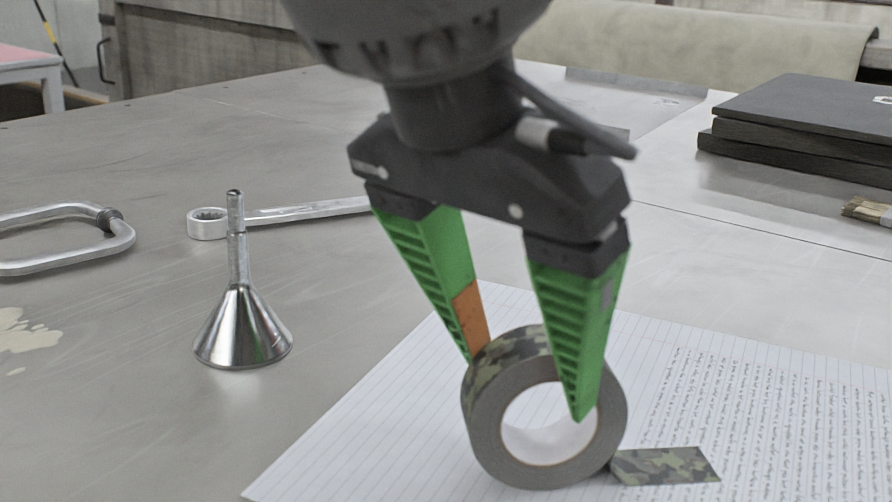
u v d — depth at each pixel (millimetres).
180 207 787
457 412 489
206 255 686
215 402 489
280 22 2326
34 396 487
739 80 1626
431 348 557
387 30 261
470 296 413
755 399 516
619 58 1748
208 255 686
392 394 503
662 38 1692
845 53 1516
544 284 346
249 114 1129
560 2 1829
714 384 531
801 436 482
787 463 457
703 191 902
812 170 979
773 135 982
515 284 660
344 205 777
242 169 903
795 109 1010
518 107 319
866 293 674
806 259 736
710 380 535
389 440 460
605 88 1396
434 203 379
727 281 684
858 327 617
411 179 349
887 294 674
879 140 915
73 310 587
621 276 337
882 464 460
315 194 838
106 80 2811
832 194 913
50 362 522
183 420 471
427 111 304
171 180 859
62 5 6063
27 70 2817
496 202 318
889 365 566
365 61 272
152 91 2788
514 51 1894
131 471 428
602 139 282
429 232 381
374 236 741
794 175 974
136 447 447
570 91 1361
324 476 429
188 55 2632
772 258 735
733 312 631
